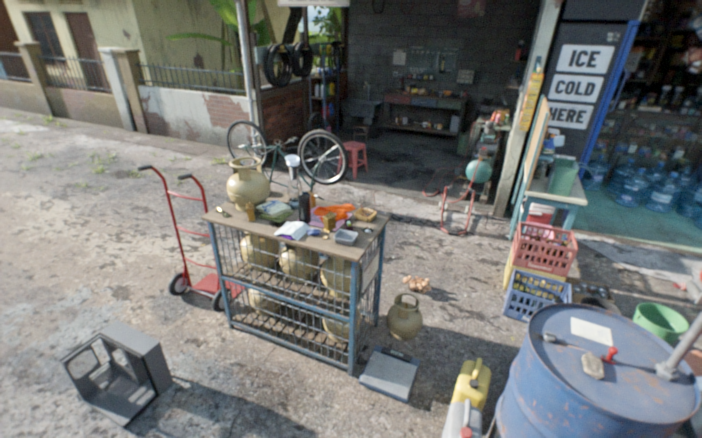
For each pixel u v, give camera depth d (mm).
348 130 7551
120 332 2081
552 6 3163
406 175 5360
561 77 3434
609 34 3152
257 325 2539
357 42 7183
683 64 6517
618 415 1170
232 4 5688
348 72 7537
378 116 7703
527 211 3043
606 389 1274
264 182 2161
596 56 3257
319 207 2230
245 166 2061
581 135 3583
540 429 1406
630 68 4514
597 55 3251
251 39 4650
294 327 2310
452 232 3836
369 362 2316
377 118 7596
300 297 2195
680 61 6512
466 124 7040
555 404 1325
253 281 2331
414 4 6473
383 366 2291
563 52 3342
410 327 2440
